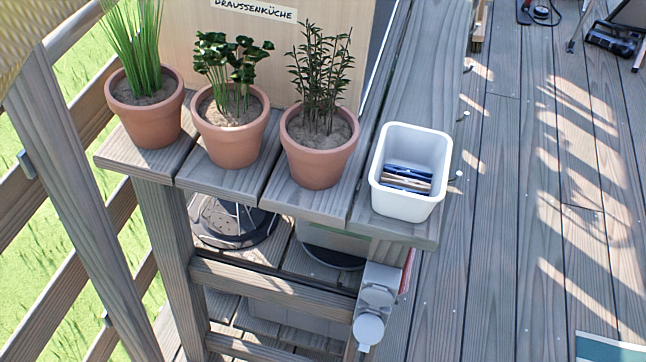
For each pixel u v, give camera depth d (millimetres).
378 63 985
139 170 778
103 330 1189
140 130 758
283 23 756
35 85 543
